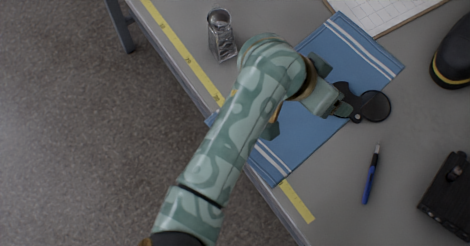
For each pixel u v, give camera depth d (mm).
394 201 978
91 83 2120
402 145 1019
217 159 680
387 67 1080
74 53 2177
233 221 1890
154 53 2159
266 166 1009
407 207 973
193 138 2014
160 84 2105
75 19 2242
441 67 1019
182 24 1141
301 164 1014
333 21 1124
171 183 1951
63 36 2212
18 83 2136
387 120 1040
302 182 1000
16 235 1893
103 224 1901
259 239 1861
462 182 944
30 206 1934
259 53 709
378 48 1097
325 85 800
